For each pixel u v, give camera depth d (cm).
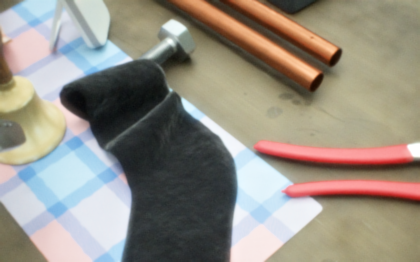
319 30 65.3
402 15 66.8
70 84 52.4
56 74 61.8
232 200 49.7
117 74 54.2
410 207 49.3
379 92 58.6
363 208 49.5
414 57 61.9
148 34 65.8
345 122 56.0
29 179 52.5
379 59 61.8
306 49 60.4
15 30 67.2
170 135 54.0
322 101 58.0
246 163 53.0
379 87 59.0
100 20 63.8
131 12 68.7
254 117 56.9
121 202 50.6
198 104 58.3
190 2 64.9
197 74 61.2
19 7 70.2
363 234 47.8
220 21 62.5
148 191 50.6
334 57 60.5
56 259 47.0
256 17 63.7
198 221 48.4
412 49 62.8
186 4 65.1
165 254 45.9
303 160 53.2
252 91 59.2
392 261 46.0
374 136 54.7
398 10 67.4
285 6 66.8
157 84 56.6
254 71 61.2
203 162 52.1
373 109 57.0
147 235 47.2
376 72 60.5
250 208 49.8
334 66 61.3
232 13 67.8
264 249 47.1
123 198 50.9
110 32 66.3
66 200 50.9
